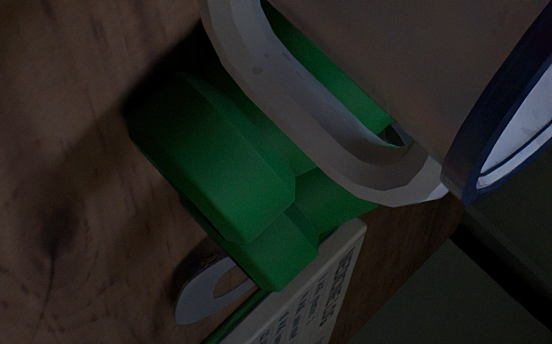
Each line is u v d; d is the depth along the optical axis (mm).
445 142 229
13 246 394
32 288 429
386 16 222
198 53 401
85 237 434
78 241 432
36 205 386
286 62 293
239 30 292
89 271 460
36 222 394
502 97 213
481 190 248
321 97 292
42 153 365
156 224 480
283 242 444
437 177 278
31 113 343
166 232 495
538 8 209
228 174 367
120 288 499
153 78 388
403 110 233
